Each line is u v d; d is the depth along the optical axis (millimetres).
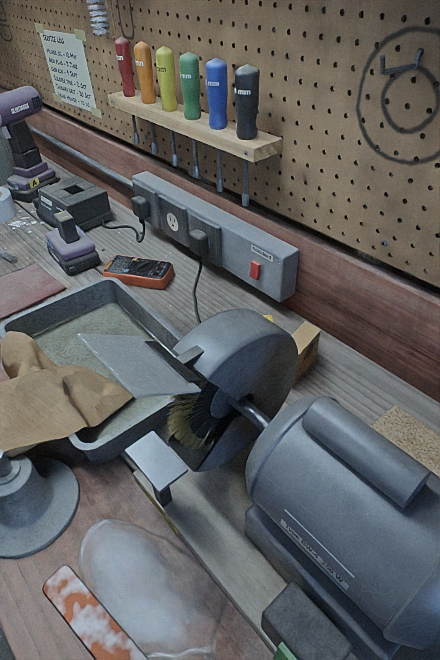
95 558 494
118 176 1040
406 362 656
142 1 724
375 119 516
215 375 408
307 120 588
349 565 332
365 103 516
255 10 570
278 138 631
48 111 1229
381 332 666
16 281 873
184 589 468
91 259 901
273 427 392
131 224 1050
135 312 758
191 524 498
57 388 585
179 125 706
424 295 582
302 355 635
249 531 465
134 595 465
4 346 667
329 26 506
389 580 312
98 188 1025
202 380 434
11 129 1053
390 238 575
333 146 576
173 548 499
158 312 807
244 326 435
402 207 541
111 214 1090
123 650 425
